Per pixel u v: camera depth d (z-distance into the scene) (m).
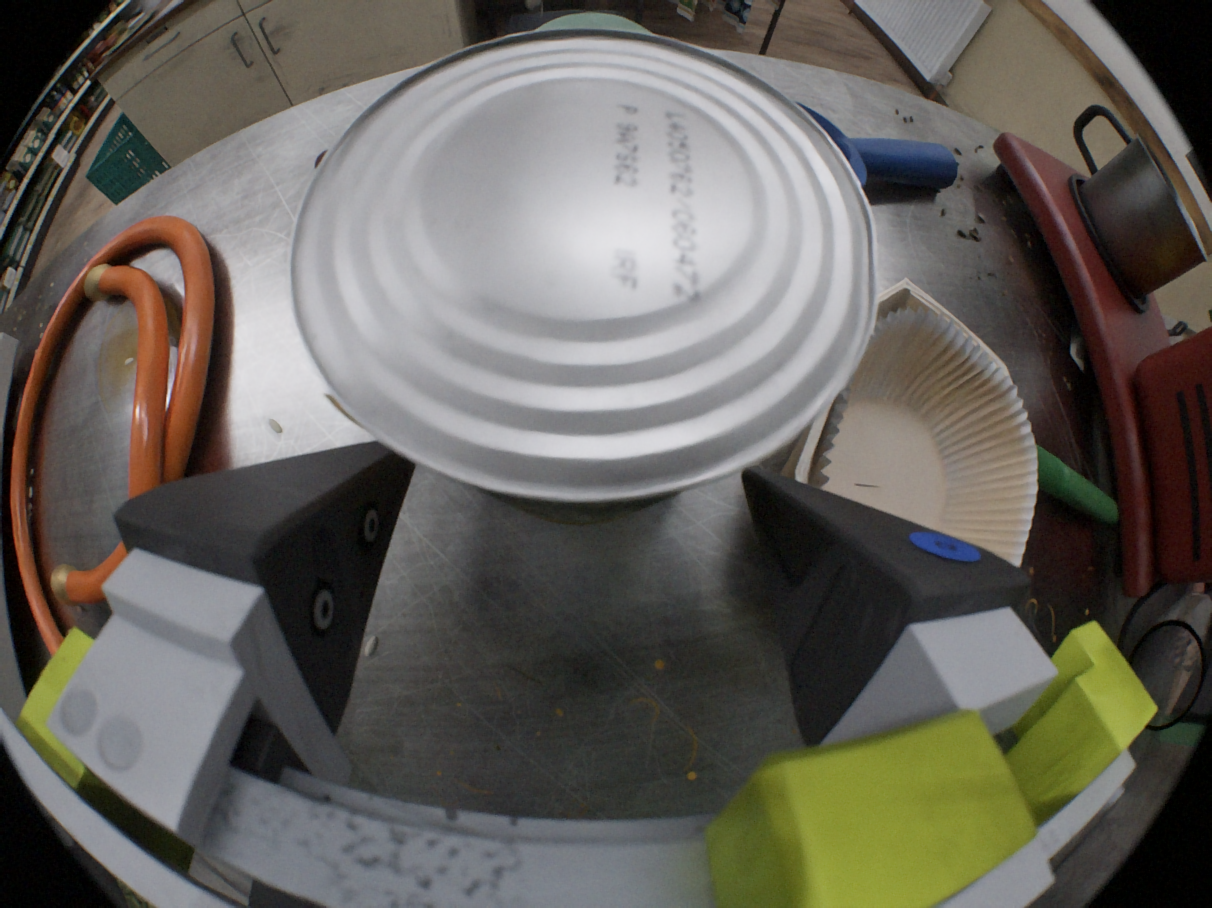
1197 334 0.075
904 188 0.178
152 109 0.653
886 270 0.167
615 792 0.129
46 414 0.135
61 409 0.137
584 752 0.131
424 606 0.137
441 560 0.140
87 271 0.136
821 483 0.122
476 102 0.053
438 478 0.144
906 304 0.129
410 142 0.050
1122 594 0.149
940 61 1.132
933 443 0.152
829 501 0.078
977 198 0.185
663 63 0.055
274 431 0.144
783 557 0.079
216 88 0.749
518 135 0.051
